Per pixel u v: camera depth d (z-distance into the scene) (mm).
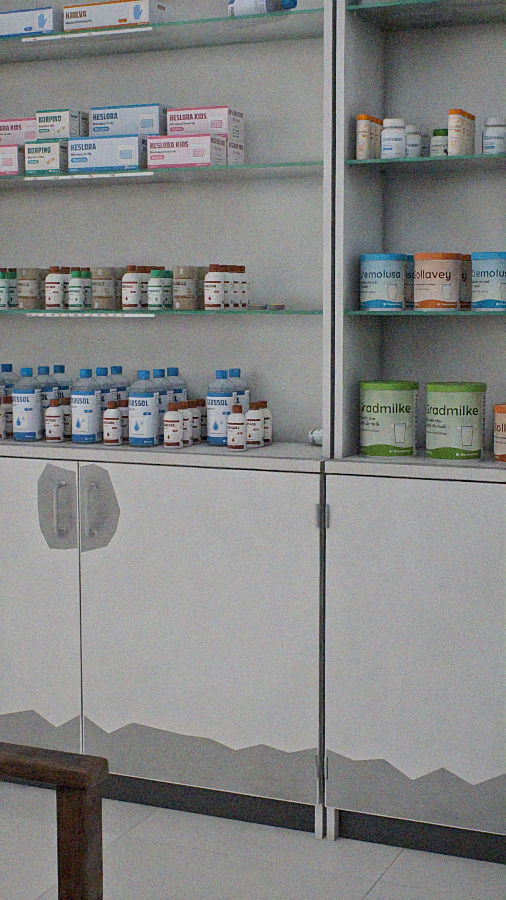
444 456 2892
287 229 3256
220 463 3014
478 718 2836
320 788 3011
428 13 2905
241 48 3257
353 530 2906
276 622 3000
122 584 3148
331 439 2977
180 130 3177
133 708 3169
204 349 3375
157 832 3074
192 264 3365
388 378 3192
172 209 3372
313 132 3206
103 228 3455
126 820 3145
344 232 2916
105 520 3149
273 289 3286
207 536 3047
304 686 2988
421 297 2883
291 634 2988
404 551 2865
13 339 3596
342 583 2928
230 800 3145
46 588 3233
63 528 3193
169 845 3001
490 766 2836
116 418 3216
